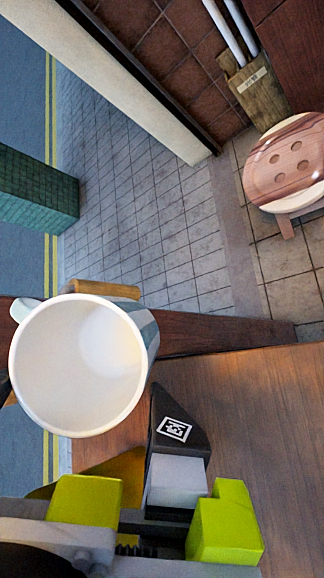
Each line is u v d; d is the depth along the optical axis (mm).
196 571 84
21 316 172
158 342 223
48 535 75
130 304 189
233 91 1020
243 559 87
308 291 1022
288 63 774
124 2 788
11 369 148
